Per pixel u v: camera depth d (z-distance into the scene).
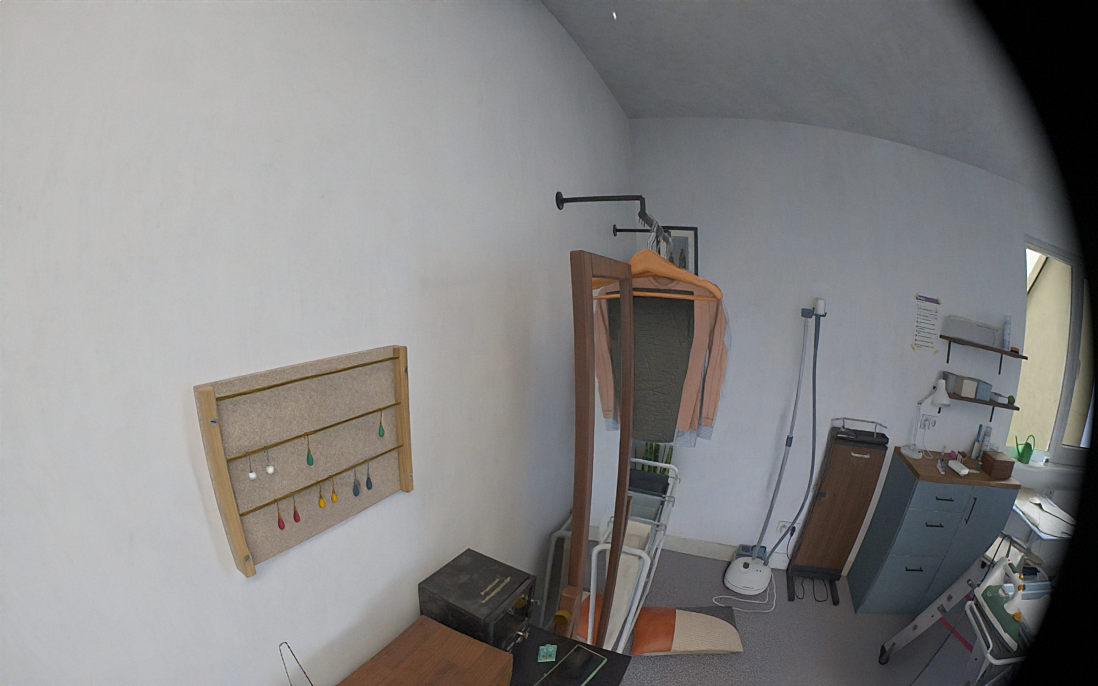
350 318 0.557
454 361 0.772
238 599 0.429
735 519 1.949
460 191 0.725
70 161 0.217
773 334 1.706
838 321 1.449
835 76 0.767
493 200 0.822
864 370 1.375
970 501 0.646
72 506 0.258
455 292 0.750
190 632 0.363
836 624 1.138
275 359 0.466
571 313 1.266
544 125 0.999
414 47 0.562
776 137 1.435
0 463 0.189
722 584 1.789
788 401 1.697
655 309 1.215
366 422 0.587
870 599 1.056
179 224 0.339
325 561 0.555
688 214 1.867
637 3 0.851
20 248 0.194
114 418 0.304
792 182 1.455
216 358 0.401
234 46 0.323
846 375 1.454
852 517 1.363
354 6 0.440
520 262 0.947
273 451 0.460
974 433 0.809
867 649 0.858
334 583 0.572
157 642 0.321
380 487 0.624
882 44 0.411
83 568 0.258
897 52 0.386
